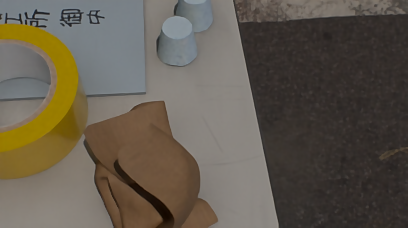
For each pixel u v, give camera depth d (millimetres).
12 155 371
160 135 350
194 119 444
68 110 382
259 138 437
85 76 457
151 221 377
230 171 419
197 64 475
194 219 384
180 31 451
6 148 364
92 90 449
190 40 456
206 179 414
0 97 440
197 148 429
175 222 333
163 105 416
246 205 404
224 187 411
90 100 448
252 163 424
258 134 439
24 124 374
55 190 402
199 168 419
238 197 407
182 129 438
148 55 478
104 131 392
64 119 382
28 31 414
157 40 488
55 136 384
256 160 426
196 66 474
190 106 450
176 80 464
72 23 488
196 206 387
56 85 391
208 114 447
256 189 412
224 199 406
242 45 491
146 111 406
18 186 402
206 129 439
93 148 380
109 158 381
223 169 420
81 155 419
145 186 334
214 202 404
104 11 499
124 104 448
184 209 344
